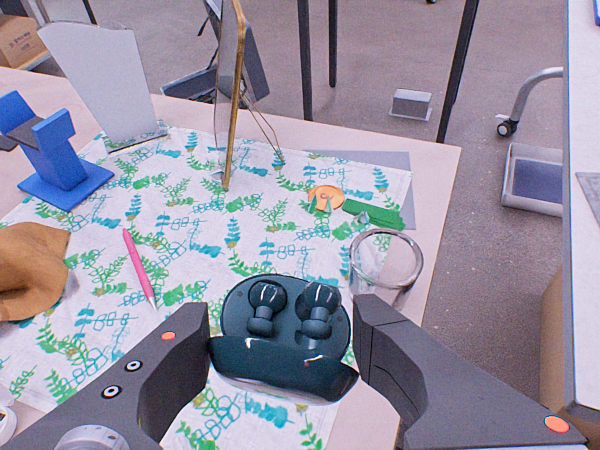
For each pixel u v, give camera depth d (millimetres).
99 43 606
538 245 1428
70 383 449
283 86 2200
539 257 1395
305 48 1689
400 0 2812
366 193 607
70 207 618
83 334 486
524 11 2581
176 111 782
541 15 2531
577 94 735
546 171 1616
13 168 699
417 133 1869
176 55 2501
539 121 1869
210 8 1852
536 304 1284
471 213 1540
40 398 441
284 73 2287
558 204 1462
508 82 2087
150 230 587
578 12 936
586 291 483
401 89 1953
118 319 496
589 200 568
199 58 2460
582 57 813
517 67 2172
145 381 131
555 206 1472
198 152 695
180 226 588
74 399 124
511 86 2063
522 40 2351
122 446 98
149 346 147
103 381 131
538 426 110
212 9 1721
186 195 629
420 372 132
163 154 698
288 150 684
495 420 112
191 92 2135
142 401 129
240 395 428
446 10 2666
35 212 625
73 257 563
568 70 788
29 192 644
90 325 493
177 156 692
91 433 96
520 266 1377
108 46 613
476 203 1571
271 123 738
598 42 845
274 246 553
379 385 159
